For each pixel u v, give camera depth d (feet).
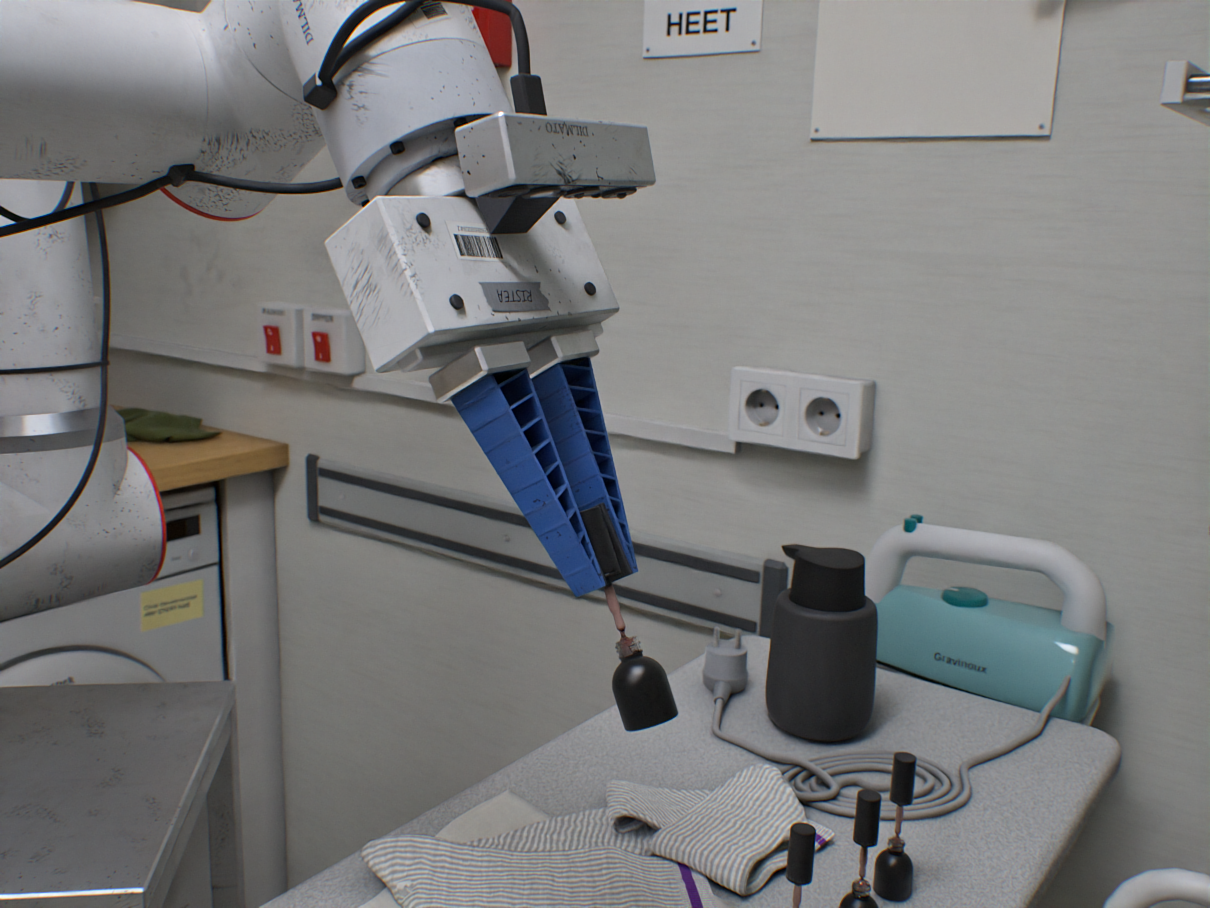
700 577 4.336
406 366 1.403
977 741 2.924
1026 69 3.363
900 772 2.186
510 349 1.460
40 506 2.617
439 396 1.473
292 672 6.077
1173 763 3.446
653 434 4.341
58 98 1.467
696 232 4.148
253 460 5.606
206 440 5.781
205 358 6.000
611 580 1.540
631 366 4.419
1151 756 3.481
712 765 2.757
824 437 3.813
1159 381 3.299
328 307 5.430
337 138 1.497
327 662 5.880
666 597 4.449
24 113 1.445
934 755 2.841
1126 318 3.325
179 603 5.596
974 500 3.686
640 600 4.519
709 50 3.986
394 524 5.337
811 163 3.837
